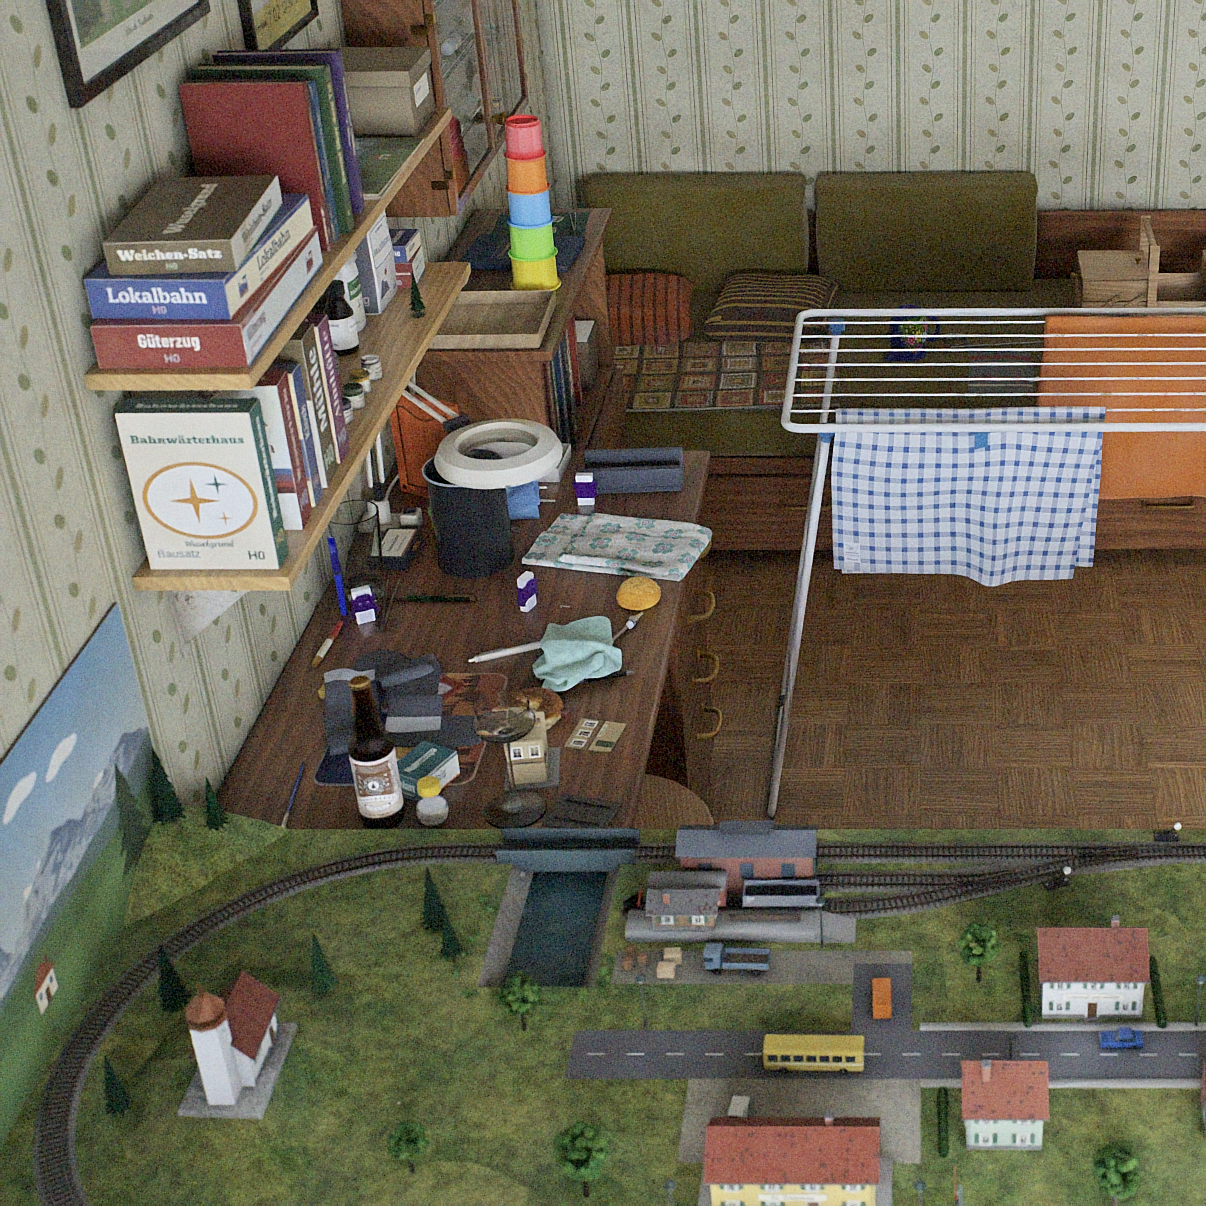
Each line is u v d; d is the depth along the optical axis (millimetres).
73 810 2199
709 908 2277
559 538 3277
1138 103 5014
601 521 3317
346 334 2960
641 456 3480
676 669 3343
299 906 2365
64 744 2177
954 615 4478
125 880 2342
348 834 2491
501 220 4132
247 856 2451
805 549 3772
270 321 2334
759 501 4622
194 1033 1973
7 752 2046
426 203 3409
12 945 2051
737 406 4469
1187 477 3869
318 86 2555
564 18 4920
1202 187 5125
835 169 5110
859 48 4950
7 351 2054
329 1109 2055
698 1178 1979
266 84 2484
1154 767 3941
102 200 2294
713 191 4963
